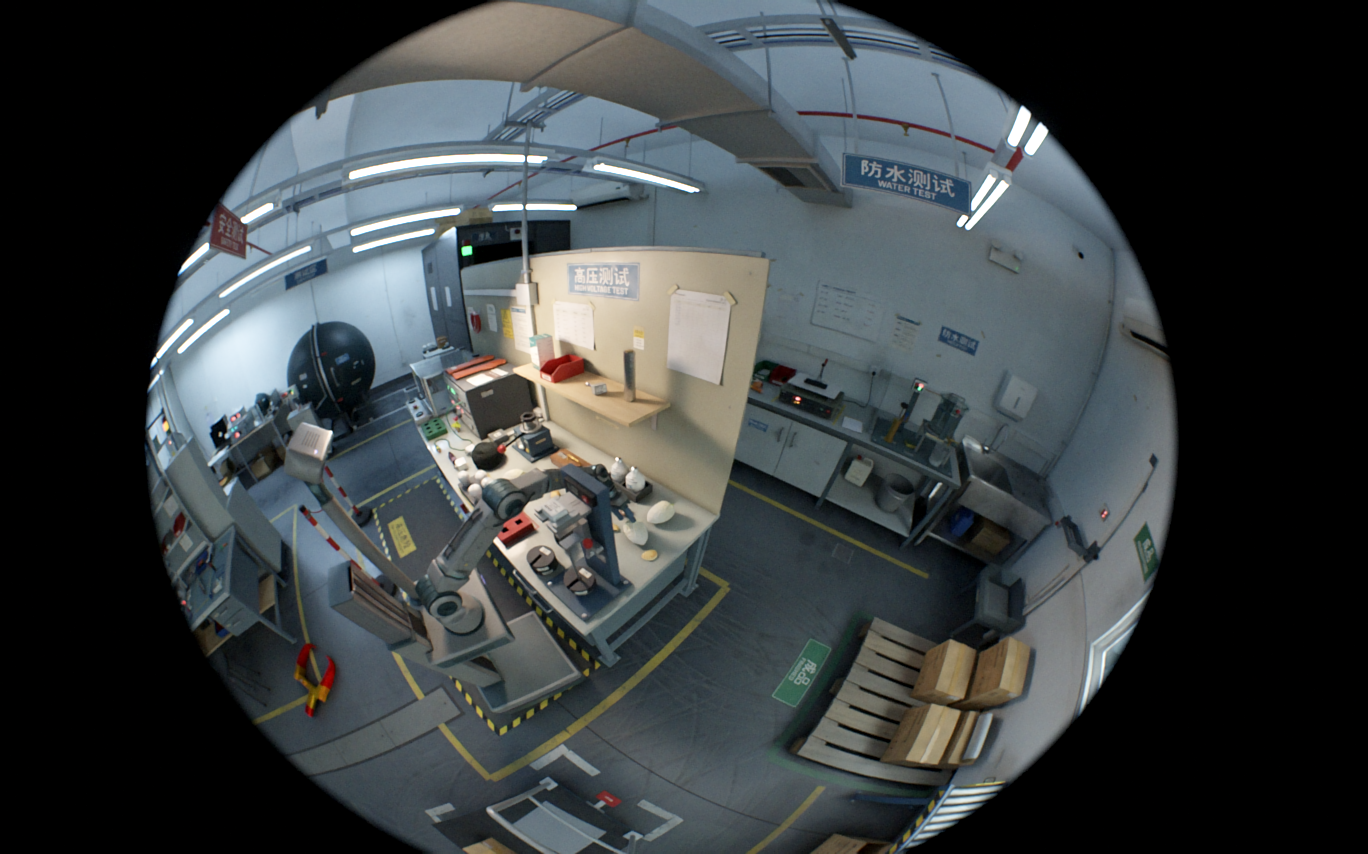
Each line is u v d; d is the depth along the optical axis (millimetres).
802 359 2546
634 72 330
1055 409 1070
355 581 447
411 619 619
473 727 832
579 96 604
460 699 959
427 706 846
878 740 675
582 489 690
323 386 2278
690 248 793
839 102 694
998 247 908
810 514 2286
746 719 1027
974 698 539
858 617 1490
